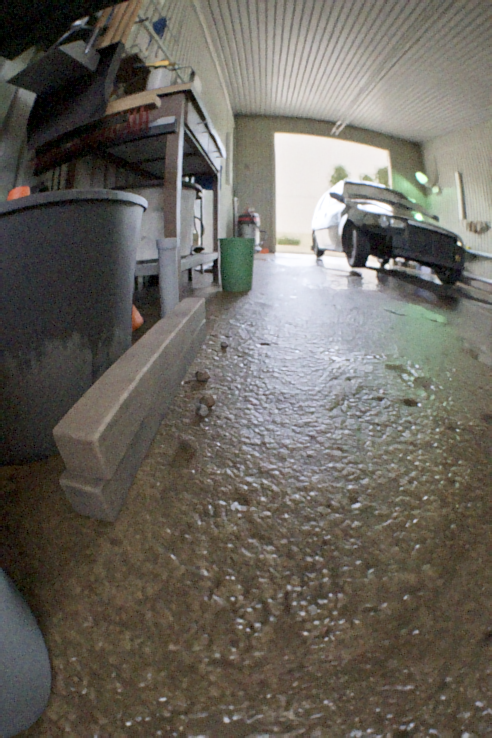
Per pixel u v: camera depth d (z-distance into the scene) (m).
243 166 5.865
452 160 3.758
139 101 0.381
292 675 0.101
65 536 0.208
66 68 0.178
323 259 5.079
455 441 0.336
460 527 0.201
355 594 0.167
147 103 0.387
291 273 2.251
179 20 0.689
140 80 0.681
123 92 0.755
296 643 0.131
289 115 4.976
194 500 0.277
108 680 0.077
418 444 0.342
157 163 1.109
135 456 0.304
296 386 0.506
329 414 0.426
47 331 0.257
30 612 0.106
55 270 0.238
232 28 1.381
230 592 0.181
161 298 0.744
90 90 0.290
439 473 0.285
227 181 4.743
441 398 0.452
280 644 0.132
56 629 0.107
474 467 0.278
